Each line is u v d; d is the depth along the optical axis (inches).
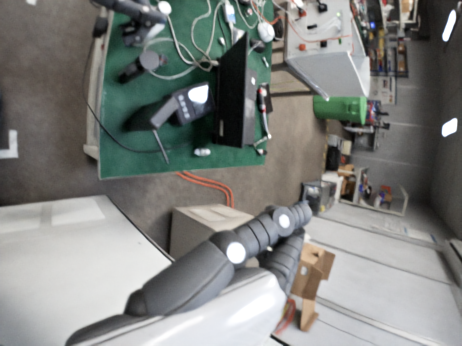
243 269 4.87
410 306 42.26
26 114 27.78
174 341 3.03
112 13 15.47
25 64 24.87
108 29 16.14
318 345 35.38
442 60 138.32
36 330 8.14
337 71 41.31
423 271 58.82
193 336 3.21
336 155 158.93
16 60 23.25
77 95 35.13
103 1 8.63
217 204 69.50
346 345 34.13
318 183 149.88
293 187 122.88
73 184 38.39
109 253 20.03
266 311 4.11
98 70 30.81
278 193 109.38
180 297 3.64
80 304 11.92
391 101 202.25
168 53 21.31
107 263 18.16
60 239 20.28
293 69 45.00
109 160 19.24
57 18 26.31
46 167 33.13
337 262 72.24
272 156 97.79
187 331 3.22
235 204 83.37
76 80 34.04
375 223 117.51
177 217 55.30
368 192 179.68
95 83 31.57
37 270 13.77
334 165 161.01
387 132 215.04
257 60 33.44
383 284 55.32
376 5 97.67
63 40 29.06
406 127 196.49
